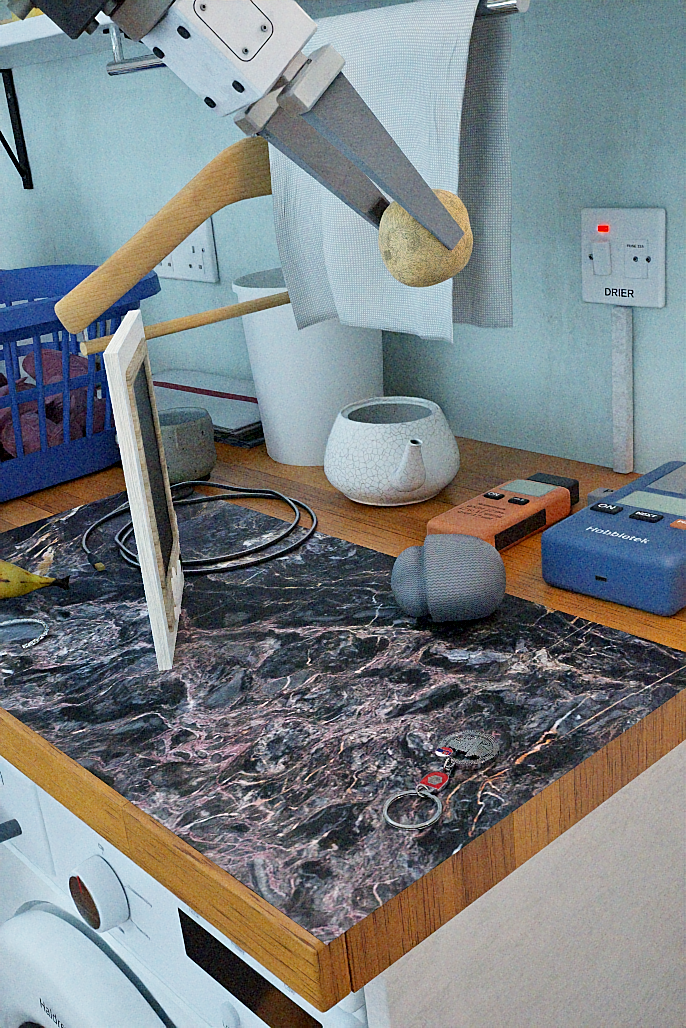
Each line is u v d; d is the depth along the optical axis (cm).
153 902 72.0
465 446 118.8
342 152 51.7
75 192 167.8
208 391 141.6
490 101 80.3
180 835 59.9
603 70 95.8
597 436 108.4
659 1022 76.7
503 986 62.4
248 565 93.3
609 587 80.0
